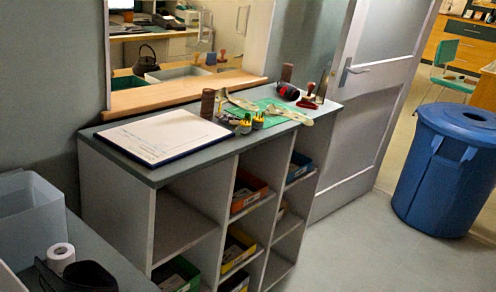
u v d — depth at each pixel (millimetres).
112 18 3230
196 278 1310
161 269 1365
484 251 2426
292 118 1349
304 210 1809
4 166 986
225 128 1186
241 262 1526
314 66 1937
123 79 1555
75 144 1108
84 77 1044
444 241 2455
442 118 2264
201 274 1415
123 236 1071
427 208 2421
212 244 1325
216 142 1109
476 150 2134
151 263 1048
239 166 1574
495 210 2868
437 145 2208
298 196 1808
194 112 1288
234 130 1210
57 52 965
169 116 1201
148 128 1110
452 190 2300
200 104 1356
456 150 2194
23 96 948
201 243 1363
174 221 1255
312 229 2368
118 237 1091
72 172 1139
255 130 1231
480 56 6267
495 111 3575
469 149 2141
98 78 1075
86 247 796
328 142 1623
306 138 1687
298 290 1935
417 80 5803
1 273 511
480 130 2175
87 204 1155
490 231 2624
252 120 1220
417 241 2416
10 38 877
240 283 1601
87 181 1113
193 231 1226
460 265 2278
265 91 1572
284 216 1822
